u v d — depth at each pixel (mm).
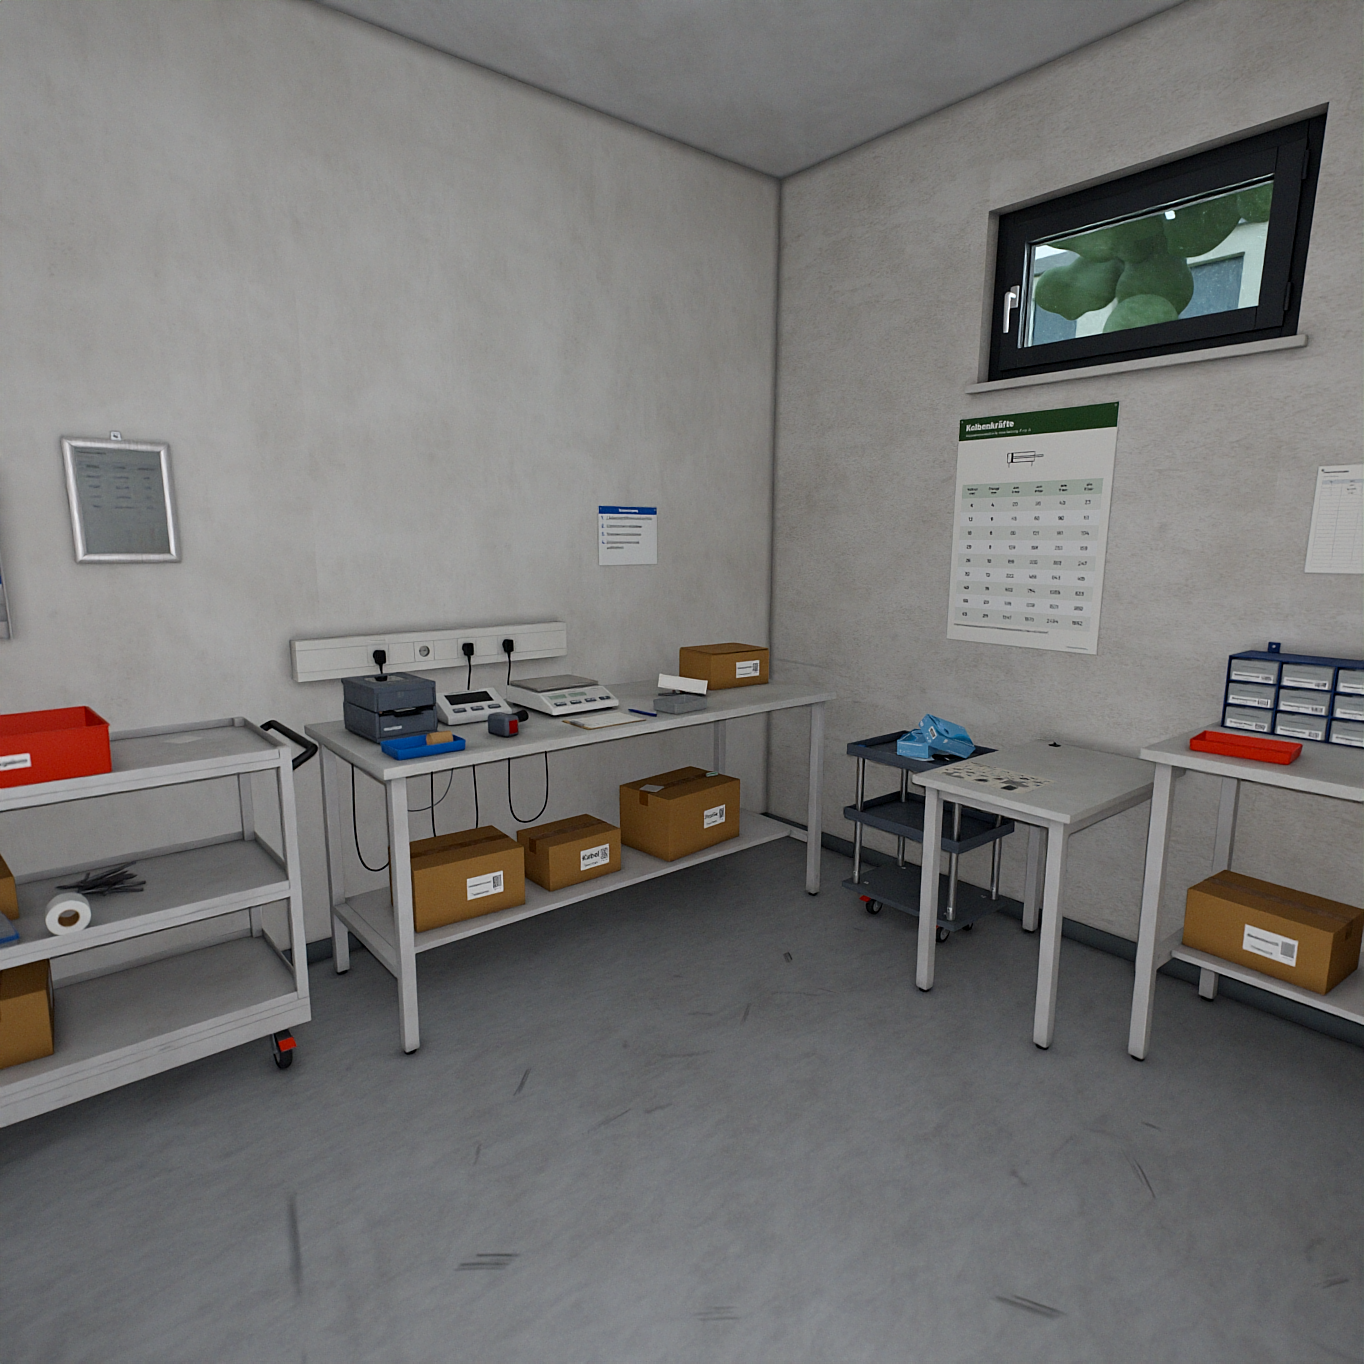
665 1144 2091
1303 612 2514
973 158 3135
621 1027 2578
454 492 3066
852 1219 1870
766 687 3456
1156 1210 1907
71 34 2254
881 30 2711
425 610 3057
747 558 4024
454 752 2419
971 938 3156
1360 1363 1574
